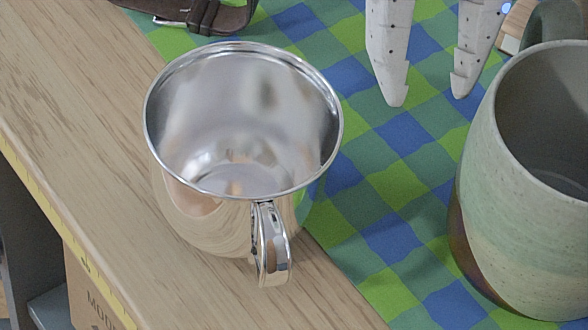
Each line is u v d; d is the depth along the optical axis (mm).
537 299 441
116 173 484
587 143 481
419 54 543
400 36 437
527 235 414
